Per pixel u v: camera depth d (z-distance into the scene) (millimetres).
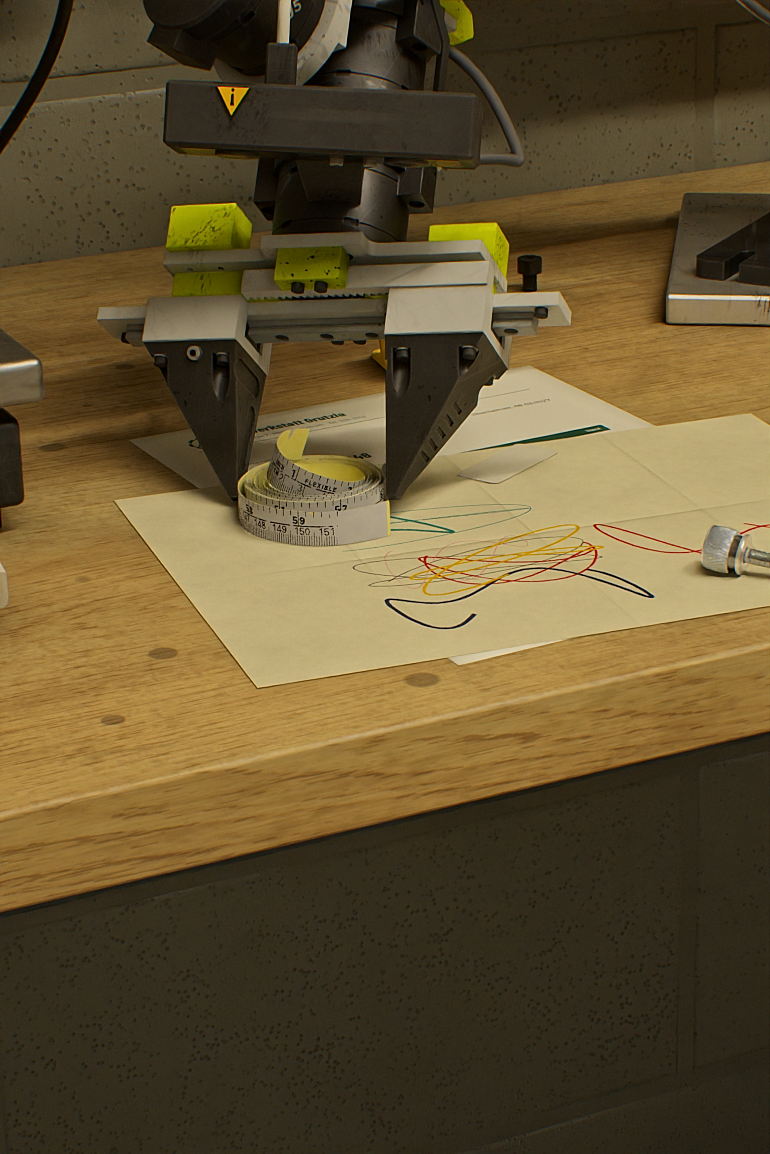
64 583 1060
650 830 1837
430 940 1787
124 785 891
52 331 1385
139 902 1682
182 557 1081
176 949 1704
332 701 949
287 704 948
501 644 992
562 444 1199
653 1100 1919
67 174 1507
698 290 1370
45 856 886
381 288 1114
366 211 1127
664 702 975
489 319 1101
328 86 1144
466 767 947
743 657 984
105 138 1509
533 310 1105
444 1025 1816
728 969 1909
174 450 1205
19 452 1099
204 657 988
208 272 1152
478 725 943
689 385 1276
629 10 1627
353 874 1744
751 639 992
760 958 1919
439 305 1103
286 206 1136
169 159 1530
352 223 1125
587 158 1647
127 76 1505
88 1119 1717
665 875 1856
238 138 1073
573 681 960
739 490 1139
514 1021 1841
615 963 1862
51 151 1498
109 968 1687
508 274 1466
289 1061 1770
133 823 896
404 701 948
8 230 1502
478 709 942
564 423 1228
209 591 1047
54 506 1142
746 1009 1929
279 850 985
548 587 1042
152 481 1168
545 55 1611
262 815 917
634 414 1238
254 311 1140
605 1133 1909
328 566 1069
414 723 932
